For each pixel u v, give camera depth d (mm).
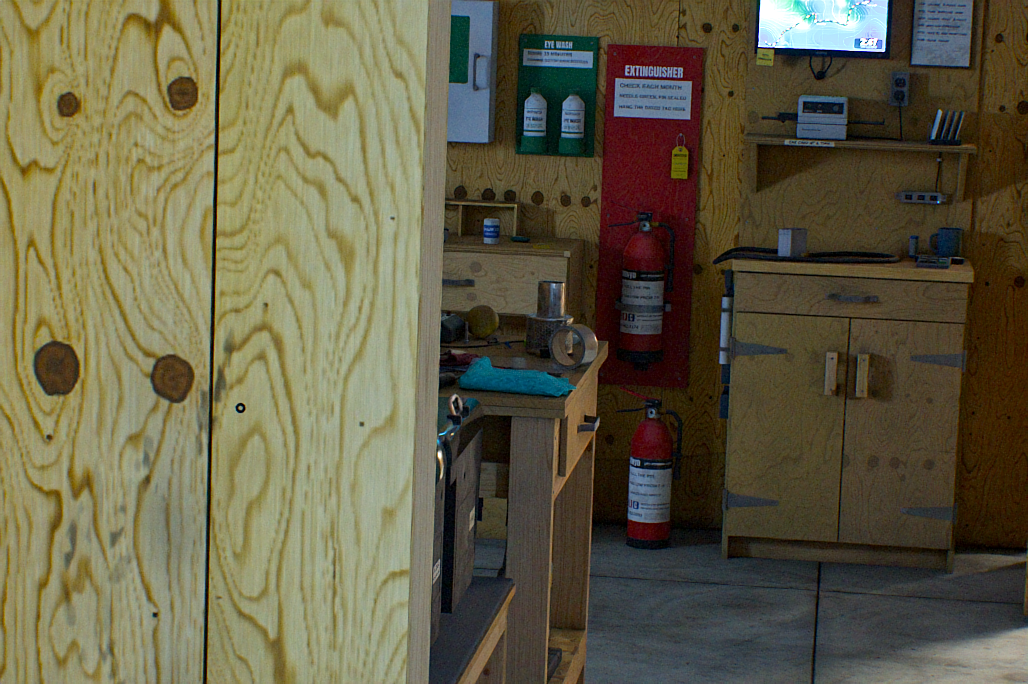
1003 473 8233
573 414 5413
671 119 8211
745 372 7877
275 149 1968
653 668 6666
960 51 8058
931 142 7904
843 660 6817
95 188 1990
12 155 1995
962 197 8103
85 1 1972
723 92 8191
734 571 7812
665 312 8294
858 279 7798
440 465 4541
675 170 8214
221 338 1992
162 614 2028
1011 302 8160
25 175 1996
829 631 7121
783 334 7847
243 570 2014
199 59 1966
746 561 7955
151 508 2017
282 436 1996
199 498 2011
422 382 2006
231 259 1983
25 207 1999
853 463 7871
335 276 1974
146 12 1967
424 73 1945
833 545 7980
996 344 8183
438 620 4624
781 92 8155
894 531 7882
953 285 7763
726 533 7949
